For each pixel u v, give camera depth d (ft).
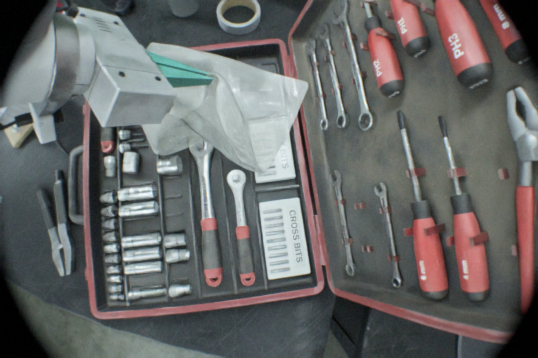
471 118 0.672
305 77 1.466
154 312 1.231
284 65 1.505
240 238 1.372
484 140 0.643
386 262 1.027
